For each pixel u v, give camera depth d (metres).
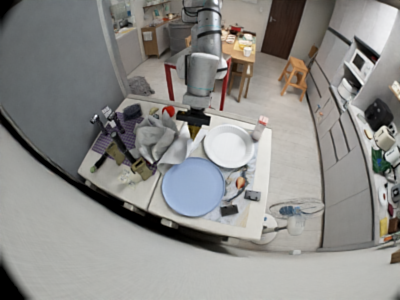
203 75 0.489
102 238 0.149
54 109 0.408
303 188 1.583
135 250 0.178
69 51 0.382
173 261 0.202
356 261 0.208
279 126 2.092
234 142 0.731
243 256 0.556
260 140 0.750
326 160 1.597
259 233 0.507
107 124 0.748
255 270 0.257
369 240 0.548
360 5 0.657
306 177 1.664
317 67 2.114
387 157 0.791
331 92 1.685
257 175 0.646
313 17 2.266
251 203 0.576
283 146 1.903
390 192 0.646
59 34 0.284
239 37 2.071
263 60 3.275
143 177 0.573
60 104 0.436
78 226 0.130
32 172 0.164
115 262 0.098
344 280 0.099
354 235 0.742
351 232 0.795
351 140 1.173
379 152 0.826
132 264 0.116
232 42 1.925
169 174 0.617
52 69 0.331
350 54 1.212
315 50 2.633
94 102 0.662
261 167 0.668
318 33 2.540
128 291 0.058
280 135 2.001
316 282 0.129
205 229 0.513
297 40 2.939
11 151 0.115
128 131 0.729
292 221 0.755
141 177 0.604
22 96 0.218
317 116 2.063
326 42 1.731
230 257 0.451
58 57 0.337
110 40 0.602
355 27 0.921
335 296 0.061
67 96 0.466
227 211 0.544
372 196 0.718
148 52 2.871
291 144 1.930
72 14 0.287
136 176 0.604
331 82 1.683
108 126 0.740
